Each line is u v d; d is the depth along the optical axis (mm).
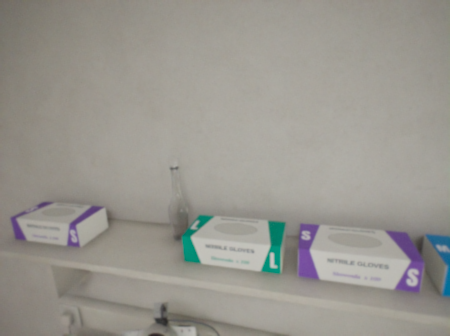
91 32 826
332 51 673
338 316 853
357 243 642
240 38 721
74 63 868
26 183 1055
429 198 701
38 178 1032
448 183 681
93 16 811
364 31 645
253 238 682
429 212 709
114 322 1051
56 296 868
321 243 648
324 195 769
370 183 729
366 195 739
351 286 615
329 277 631
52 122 949
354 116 697
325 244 644
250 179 814
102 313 1056
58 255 782
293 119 738
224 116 785
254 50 719
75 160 965
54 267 851
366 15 636
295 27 681
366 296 585
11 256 813
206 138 817
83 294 1131
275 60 712
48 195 1041
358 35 650
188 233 719
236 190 834
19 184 1066
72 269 916
